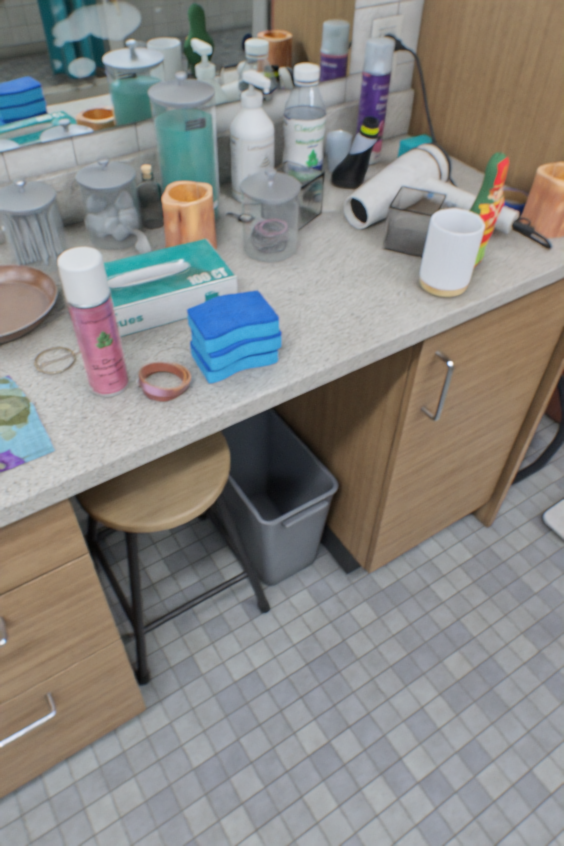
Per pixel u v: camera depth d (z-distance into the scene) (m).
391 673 1.408
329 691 1.378
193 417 0.766
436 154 1.106
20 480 0.695
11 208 0.899
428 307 0.929
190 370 0.825
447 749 1.300
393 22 1.201
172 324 0.893
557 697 1.376
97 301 0.691
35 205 0.906
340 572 1.583
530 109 1.108
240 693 1.373
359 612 1.509
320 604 1.522
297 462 1.504
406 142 1.190
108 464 0.719
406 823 1.207
